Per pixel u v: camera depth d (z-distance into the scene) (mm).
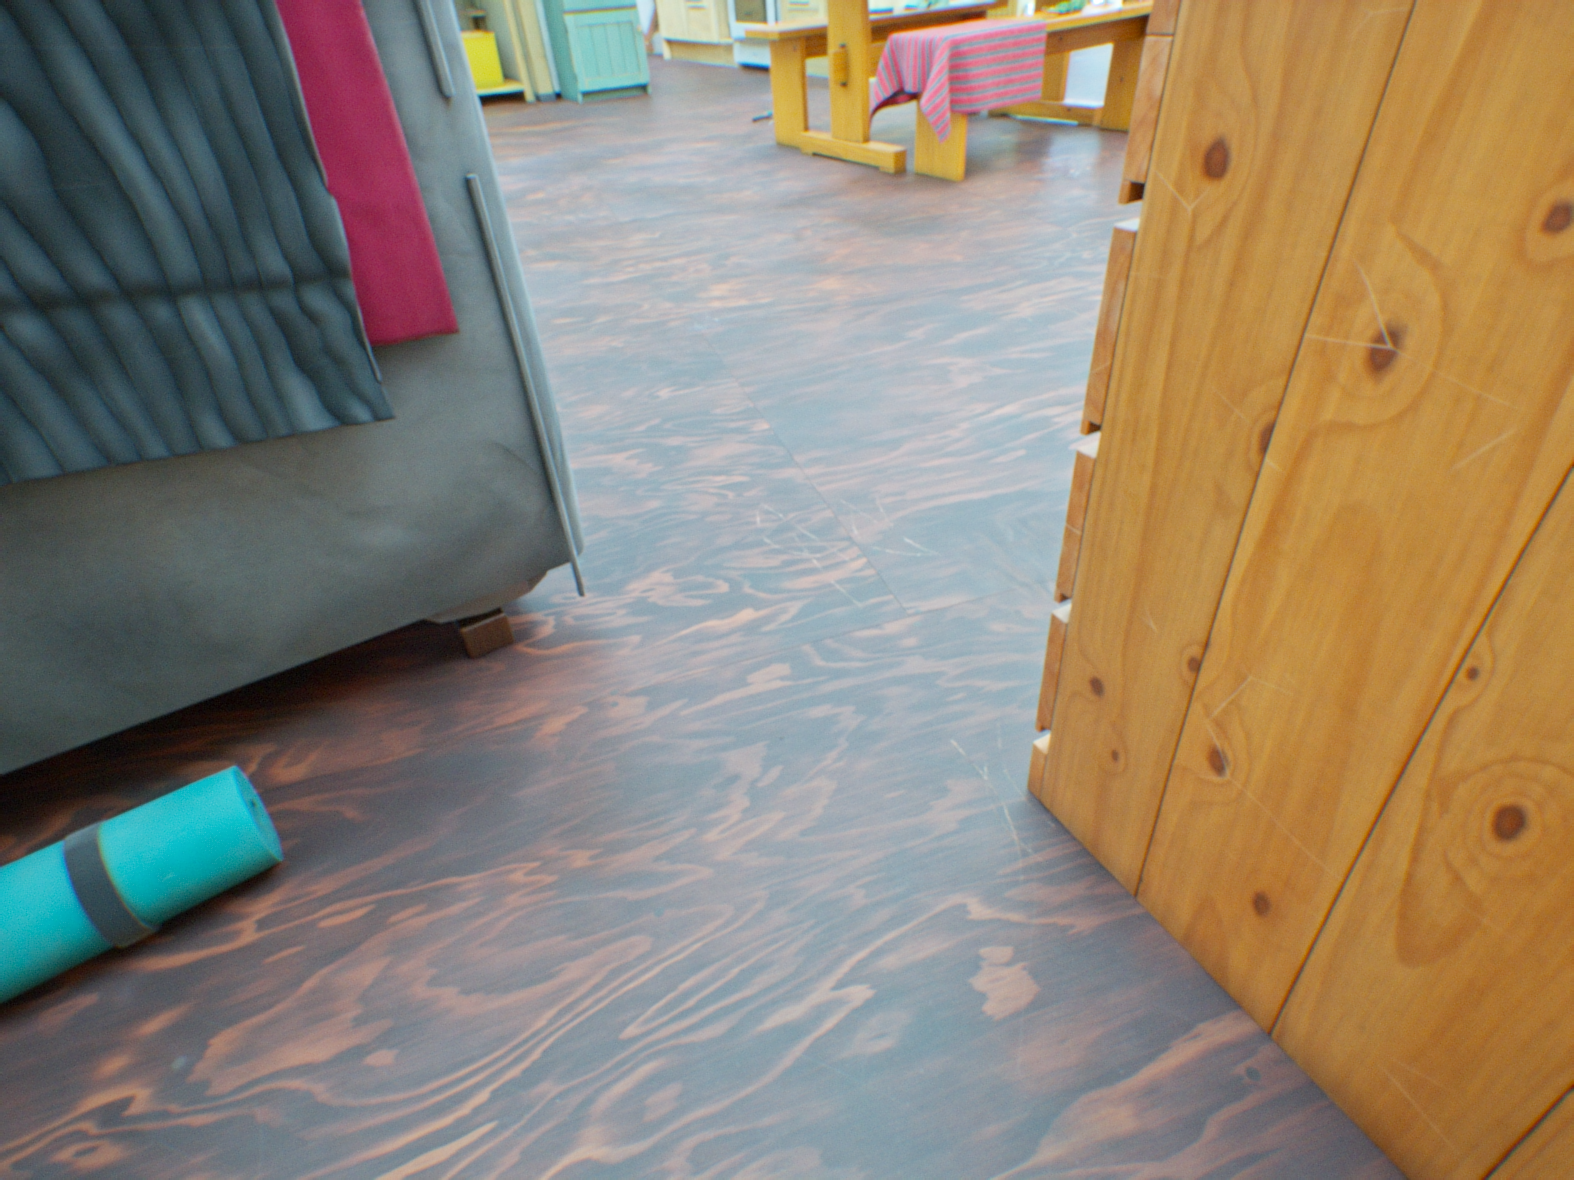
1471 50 386
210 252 711
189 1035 771
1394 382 454
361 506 907
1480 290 409
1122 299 591
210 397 757
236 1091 731
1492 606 451
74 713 883
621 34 5474
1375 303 450
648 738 1012
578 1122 689
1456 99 396
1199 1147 653
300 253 741
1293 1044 689
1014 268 2362
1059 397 1692
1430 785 512
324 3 690
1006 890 824
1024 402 1684
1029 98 3204
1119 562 676
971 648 1106
